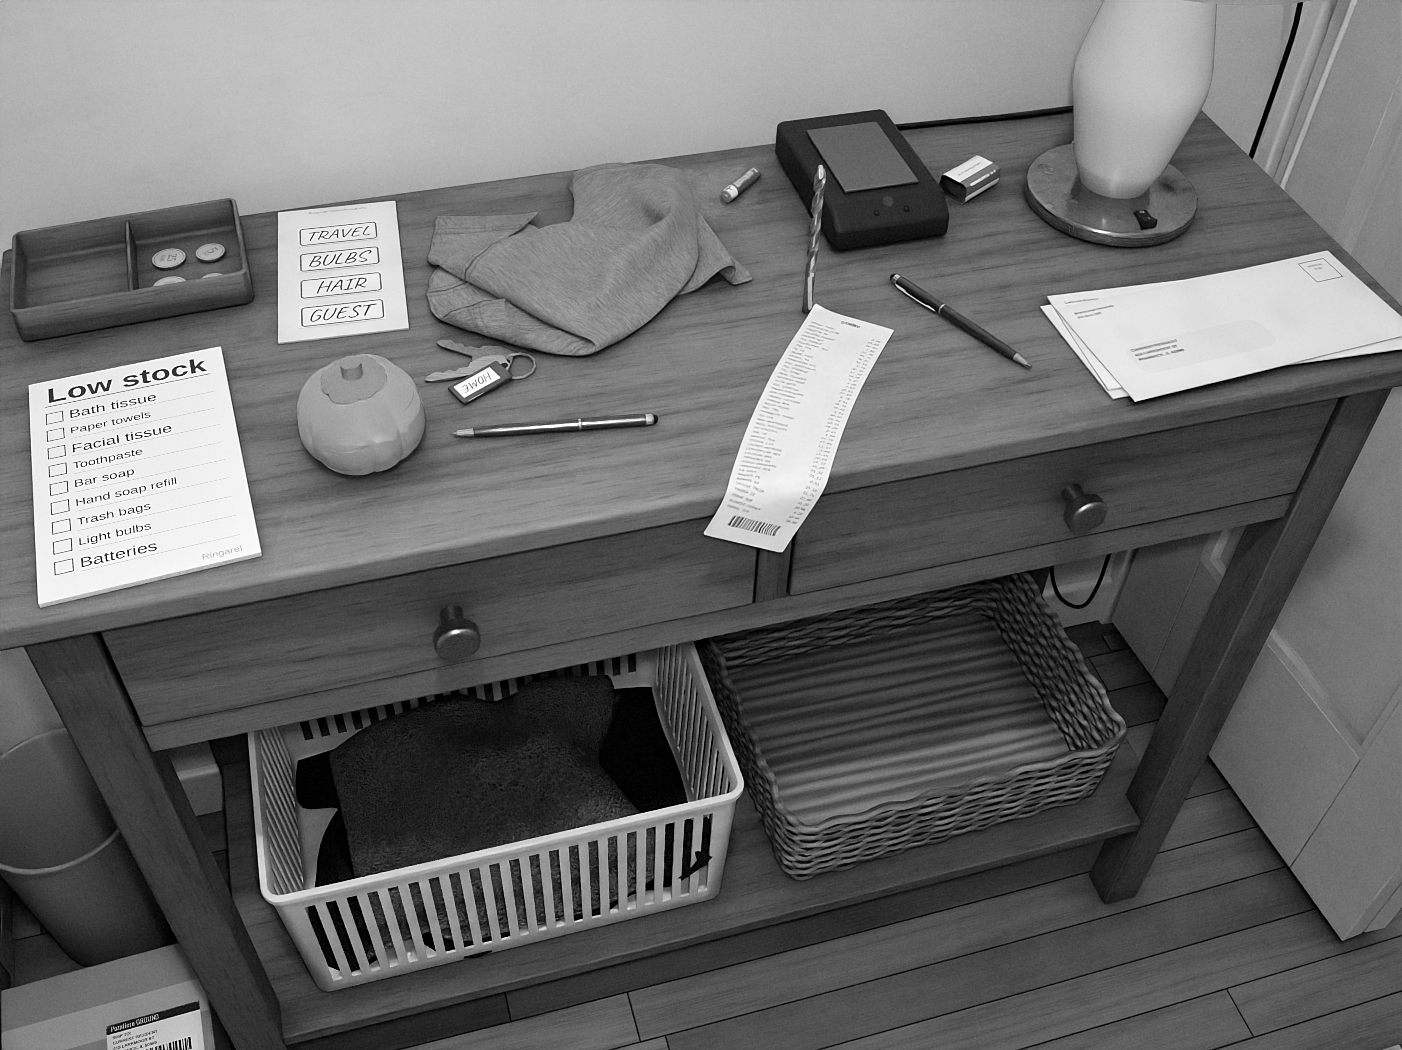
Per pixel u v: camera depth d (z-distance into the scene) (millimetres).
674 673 1560
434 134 1093
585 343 956
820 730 1505
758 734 1499
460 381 927
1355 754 1424
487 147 1114
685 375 944
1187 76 980
